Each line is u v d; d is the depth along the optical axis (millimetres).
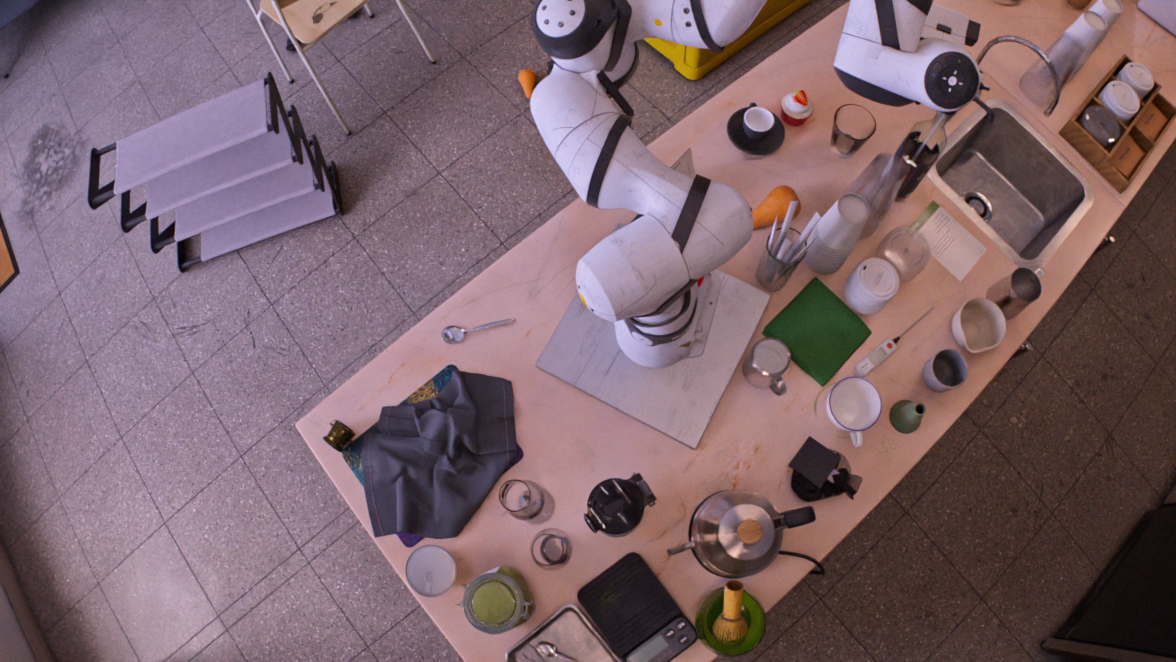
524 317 1235
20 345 2392
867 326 1184
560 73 891
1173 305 2148
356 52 2690
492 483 1131
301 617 2025
